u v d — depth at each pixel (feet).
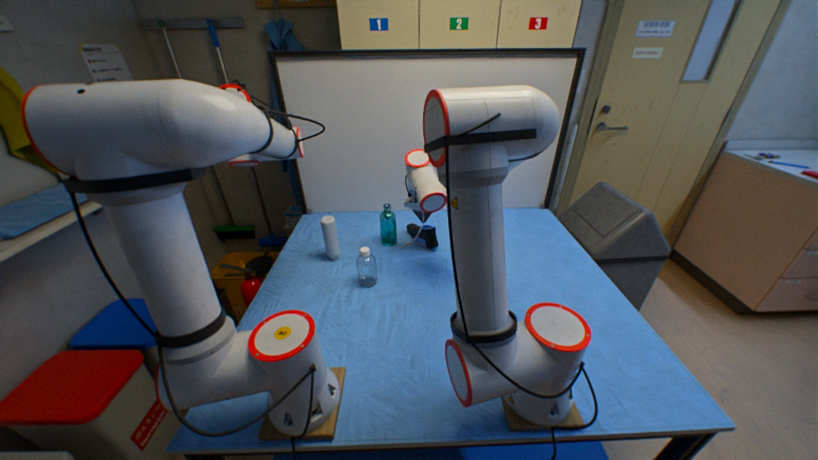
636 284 4.701
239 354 1.749
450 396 2.272
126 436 3.403
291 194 6.683
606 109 5.833
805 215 5.005
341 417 2.150
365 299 3.148
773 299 5.600
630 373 2.410
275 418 1.983
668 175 6.622
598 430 2.057
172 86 1.245
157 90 1.225
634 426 2.074
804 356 5.280
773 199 5.459
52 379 3.298
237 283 6.140
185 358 1.596
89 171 1.222
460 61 3.774
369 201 4.719
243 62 5.362
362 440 2.023
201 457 2.101
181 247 1.497
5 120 3.181
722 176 6.367
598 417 2.129
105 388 3.212
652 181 6.686
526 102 1.489
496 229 1.592
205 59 5.321
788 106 5.955
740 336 5.670
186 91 1.259
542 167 4.520
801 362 5.182
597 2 5.033
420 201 2.762
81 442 3.260
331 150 4.294
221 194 6.412
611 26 5.178
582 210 4.909
